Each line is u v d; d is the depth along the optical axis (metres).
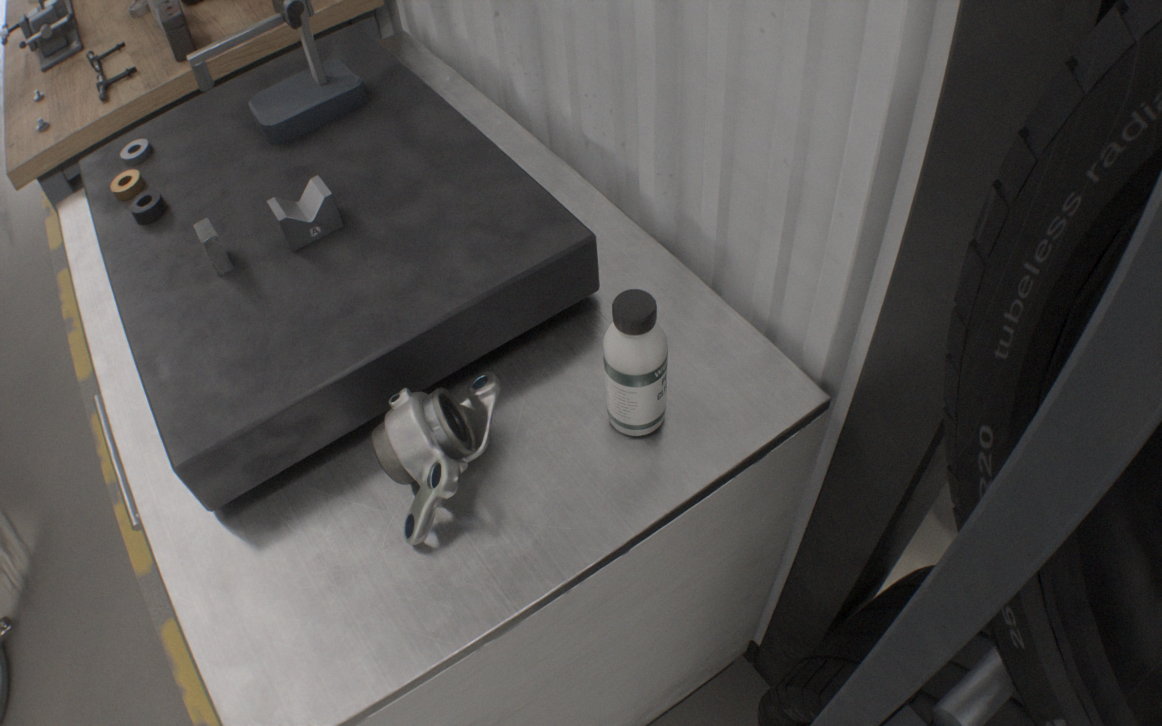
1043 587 0.430
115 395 0.831
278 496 0.738
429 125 0.927
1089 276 0.328
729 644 1.224
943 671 0.713
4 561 1.642
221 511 0.731
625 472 0.726
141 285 0.807
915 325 0.620
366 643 0.644
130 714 1.412
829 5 0.548
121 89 1.146
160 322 0.769
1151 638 0.506
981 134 0.468
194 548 0.708
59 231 2.393
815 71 0.598
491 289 0.756
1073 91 0.264
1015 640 0.459
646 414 0.717
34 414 1.916
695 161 0.816
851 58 0.559
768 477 0.792
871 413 0.732
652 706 1.210
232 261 0.814
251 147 0.940
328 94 0.933
